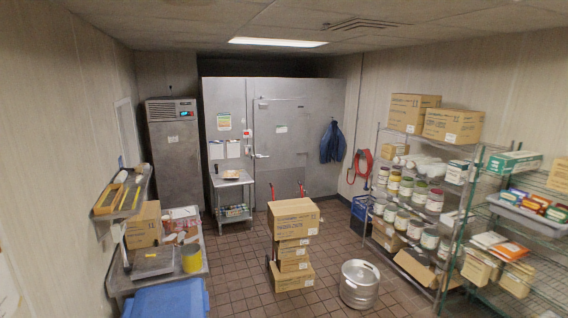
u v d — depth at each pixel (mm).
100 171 2013
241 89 4006
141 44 3329
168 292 1808
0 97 954
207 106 3907
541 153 2146
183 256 1968
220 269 3294
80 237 1531
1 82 966
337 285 3054
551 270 1986
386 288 3012
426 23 1947
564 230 1761
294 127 4459
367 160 4089
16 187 999
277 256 2935
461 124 2327
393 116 3089
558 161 1677
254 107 4116
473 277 2324
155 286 1872
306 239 2906
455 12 1632
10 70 1027
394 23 1924
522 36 2182
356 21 1878
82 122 1745
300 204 2875
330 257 3539
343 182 5022
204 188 5168
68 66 1597
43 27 1323
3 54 990
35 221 1101
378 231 3560
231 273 3228
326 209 4850
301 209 2768
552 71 2024
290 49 3853
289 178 4722
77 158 1607
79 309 1411
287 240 2852
